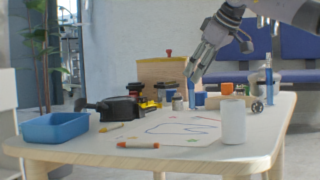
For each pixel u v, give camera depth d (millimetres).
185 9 3320
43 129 758
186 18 3327
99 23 3704
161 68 1245
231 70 3246
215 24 926
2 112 1952
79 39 4056
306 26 802
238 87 1226
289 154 2283
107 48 3625
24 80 4653
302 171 1959
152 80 1261
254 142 701
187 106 1144
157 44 3447
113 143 756
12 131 1941
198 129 837
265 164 608
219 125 863
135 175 2106
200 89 1357
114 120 972
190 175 2059
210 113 1013
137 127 891
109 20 3583
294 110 3099
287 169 2019
